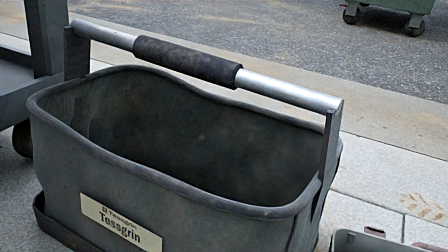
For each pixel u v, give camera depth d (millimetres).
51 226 566
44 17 612
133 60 1327
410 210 736
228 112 610
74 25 539
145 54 483
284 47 1640
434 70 1578
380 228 683
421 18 1989
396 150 958
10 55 753
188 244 427
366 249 587
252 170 632
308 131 545
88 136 650
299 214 385
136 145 736
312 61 1514
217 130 636
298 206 373
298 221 391
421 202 764
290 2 2552
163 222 430
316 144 541
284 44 1680
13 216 617
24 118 629
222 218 383
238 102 589
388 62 1608
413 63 1633
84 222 516
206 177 689
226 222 383
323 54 1611
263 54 1527
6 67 740
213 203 377
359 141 977
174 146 698
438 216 729
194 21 1863
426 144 1012
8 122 603
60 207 533
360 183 798
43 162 514
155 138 719
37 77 670
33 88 628
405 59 1672
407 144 997
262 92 424
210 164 668
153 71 648
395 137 1027
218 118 627
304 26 2007
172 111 671
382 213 720
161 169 738
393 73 1489
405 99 1270
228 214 378
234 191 666
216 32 1734
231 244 392
